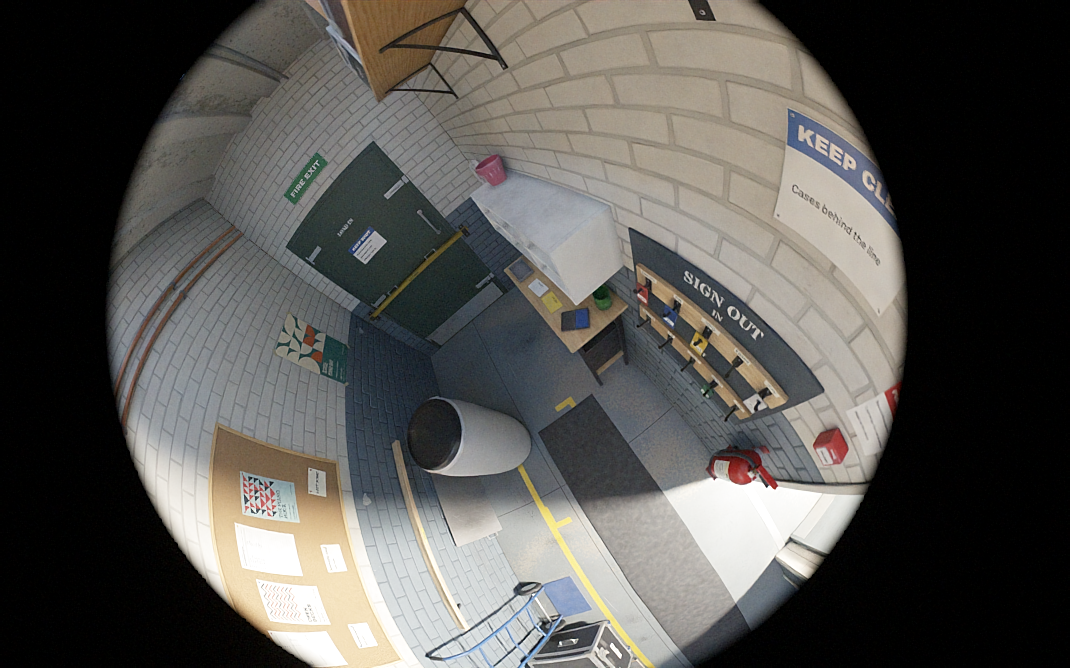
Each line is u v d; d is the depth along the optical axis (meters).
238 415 0.595
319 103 0.888
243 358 0.790
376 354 2.040
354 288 1.958
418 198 1.743
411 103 1.219
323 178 1.273
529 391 2.058
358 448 1.193
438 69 0.664
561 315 1.193
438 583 0.748
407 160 1.506
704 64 0.111
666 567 0.741
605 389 1.731
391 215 1.729
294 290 1.487
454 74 0.630
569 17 0.178
